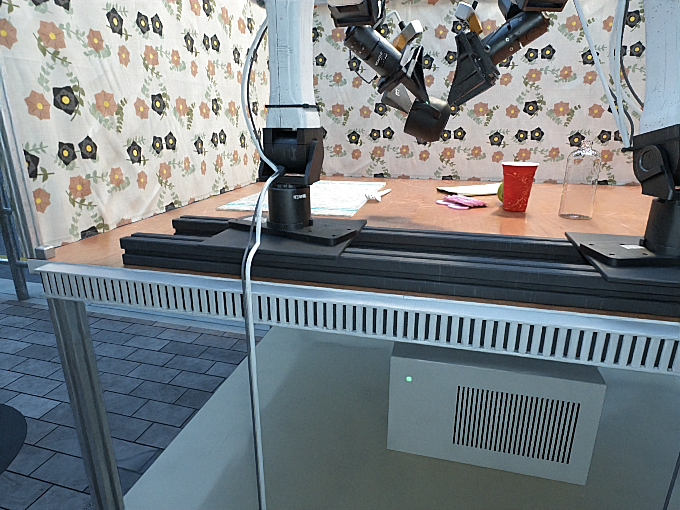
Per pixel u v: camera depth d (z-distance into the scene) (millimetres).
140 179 909
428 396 966
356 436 1080
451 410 961
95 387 764
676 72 482
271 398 1226
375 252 560
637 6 1232
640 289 467
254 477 957
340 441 1063
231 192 1252
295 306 538
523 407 915
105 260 656
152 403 1566
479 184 1396
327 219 715
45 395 1612
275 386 1281
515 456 955
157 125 952
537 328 466
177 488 929
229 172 1277
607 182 1384
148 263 625
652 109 509
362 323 520
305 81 585
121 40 834
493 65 806
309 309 531
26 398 1595
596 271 496
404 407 990
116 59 821
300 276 568
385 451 1031
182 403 1566
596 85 1314
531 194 1214
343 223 688
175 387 1659
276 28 557
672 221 491
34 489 1204
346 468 981
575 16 1277
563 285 487
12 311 2312
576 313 481
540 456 939
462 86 832
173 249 607
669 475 961
